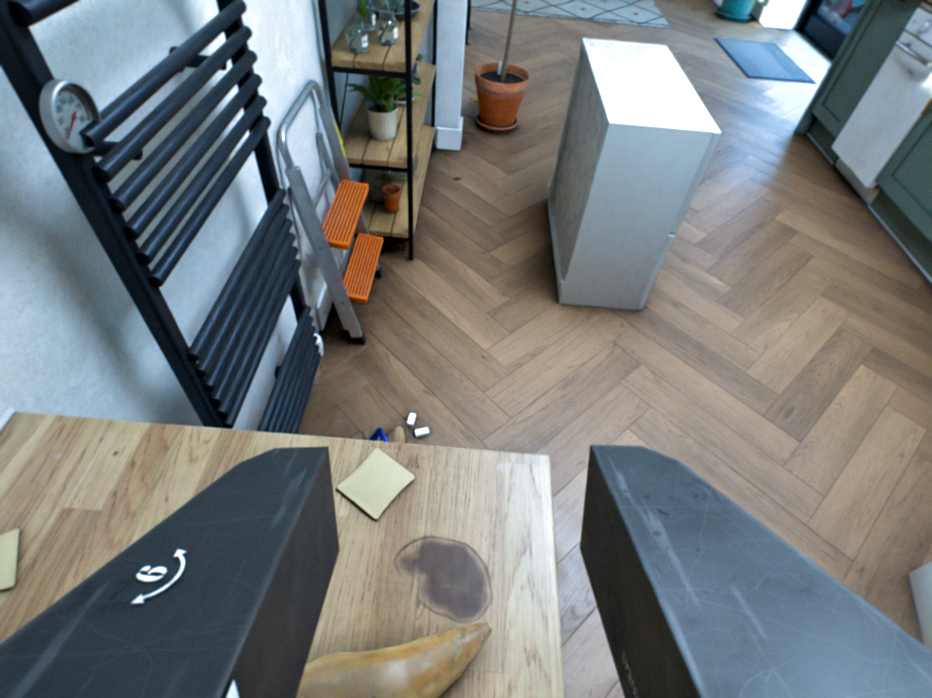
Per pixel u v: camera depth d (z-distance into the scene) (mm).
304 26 1508
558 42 4275
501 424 1722
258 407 1402
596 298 2109
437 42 2548
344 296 1740
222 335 923
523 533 550
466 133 3089
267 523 78
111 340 784
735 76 4026
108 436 593
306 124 1599
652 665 67
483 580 515
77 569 497
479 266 2265
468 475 591
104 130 584
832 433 1789
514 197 2655
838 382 1950
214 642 59
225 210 1116
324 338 1924
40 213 635
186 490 556
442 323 2017
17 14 478
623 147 1630
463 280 2196
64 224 674
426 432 1664
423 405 1752
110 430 598
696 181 1704
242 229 1208
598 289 2073
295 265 1305
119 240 653
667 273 2321
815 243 2560
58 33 639
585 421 1753
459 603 499
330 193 1940
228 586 67
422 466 594
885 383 1963
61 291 678
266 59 1262
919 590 1420
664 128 1580
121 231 652
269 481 88
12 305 606
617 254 1940
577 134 2115
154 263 876
